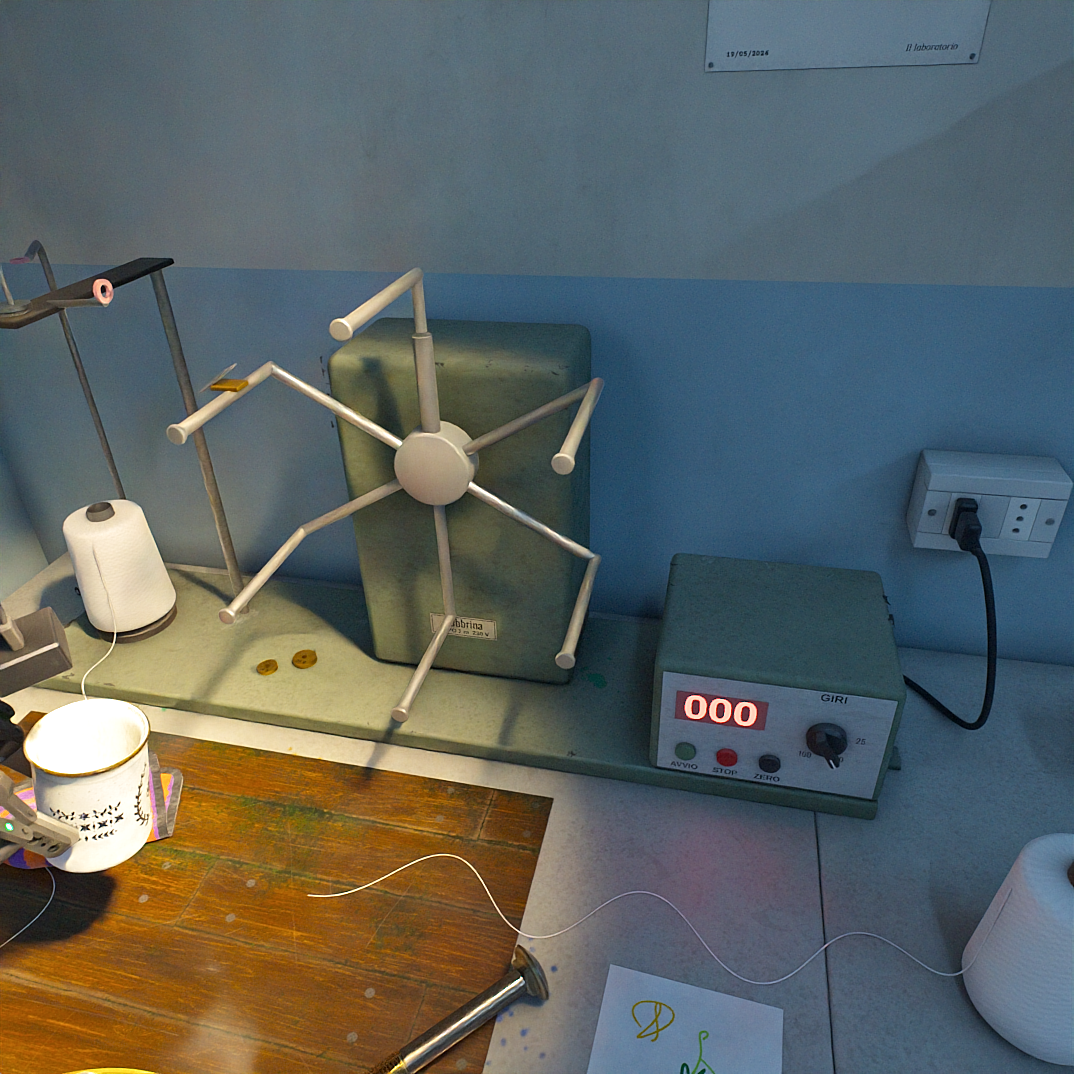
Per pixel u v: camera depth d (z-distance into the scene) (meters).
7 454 1.111
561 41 0.707
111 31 0.793
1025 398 0.766
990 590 0.690
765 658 0.691
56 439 1.077
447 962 0.629
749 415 0.837
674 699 0.705
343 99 0.774
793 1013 0.588
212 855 0.720
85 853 0.564
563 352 0.708
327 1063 0.570
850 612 0.740
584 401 0.599
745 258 0.761
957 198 0.697
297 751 0.824
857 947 0.628
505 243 0.807
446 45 0.730
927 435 0.805
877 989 0.600
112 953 0.645
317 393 0.697
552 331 0.758
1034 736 0.804
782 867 0.690
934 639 0.918
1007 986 0.546
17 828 0.496
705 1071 0.557
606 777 0.776
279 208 0.843
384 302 0.562
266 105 0.794
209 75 0.792
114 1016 0.603
